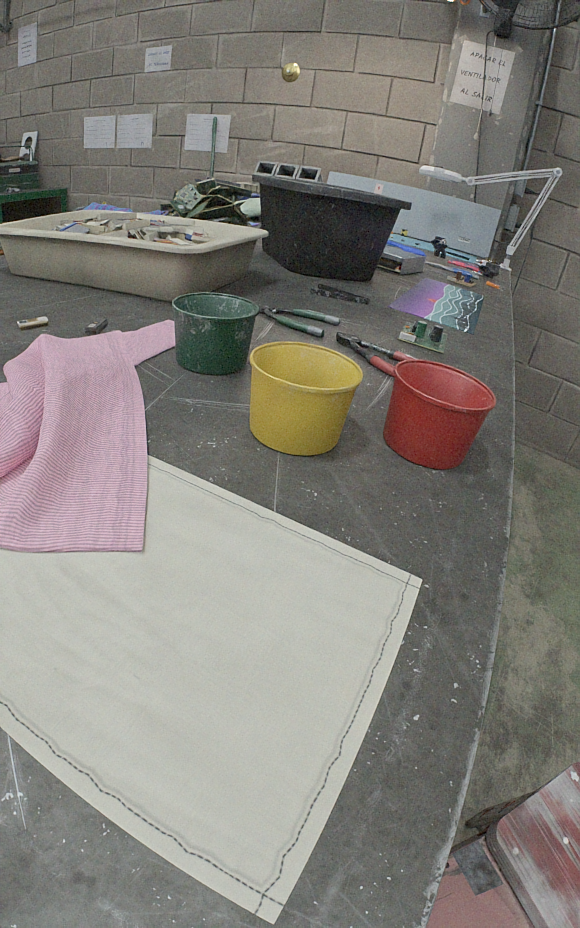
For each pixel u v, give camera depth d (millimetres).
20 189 2703
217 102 2121
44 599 219
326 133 1965
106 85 2332
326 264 827
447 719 188
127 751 165
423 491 326
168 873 131
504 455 383
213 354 424
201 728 177
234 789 158
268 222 924
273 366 372
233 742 174
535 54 1197
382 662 210
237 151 2230
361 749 175
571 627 1302
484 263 1492
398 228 1834
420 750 175
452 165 1617
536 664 1186
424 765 170
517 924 295
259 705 188
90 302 596
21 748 159
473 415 316
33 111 2669
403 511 305
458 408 310
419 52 1543
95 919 114
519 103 1341
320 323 609
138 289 621
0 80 2639
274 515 288
